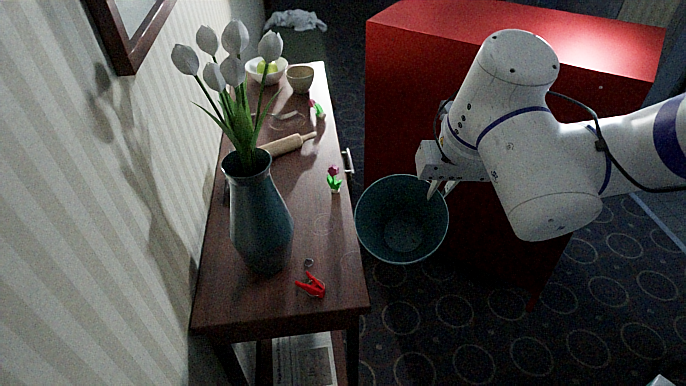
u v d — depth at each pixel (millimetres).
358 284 820
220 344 865
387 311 1671
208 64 631
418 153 703
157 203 675
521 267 1532
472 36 1185
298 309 781
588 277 1774
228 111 671
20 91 375
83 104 479
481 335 1585
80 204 452
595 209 444
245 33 599
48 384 373
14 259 347
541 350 1535
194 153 921
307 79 1349
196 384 778
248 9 2278
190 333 773
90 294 454
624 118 499
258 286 821
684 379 1446
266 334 861
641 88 981
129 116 601
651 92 1814
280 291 811
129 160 586
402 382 1458
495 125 502
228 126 703
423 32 1215
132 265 563
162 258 672
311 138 1171
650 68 1014
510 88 485
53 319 388
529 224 456
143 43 616
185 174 840
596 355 1517
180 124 840
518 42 502
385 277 1795
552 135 474
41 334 370
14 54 372
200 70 1053
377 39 1313
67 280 416
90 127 490
